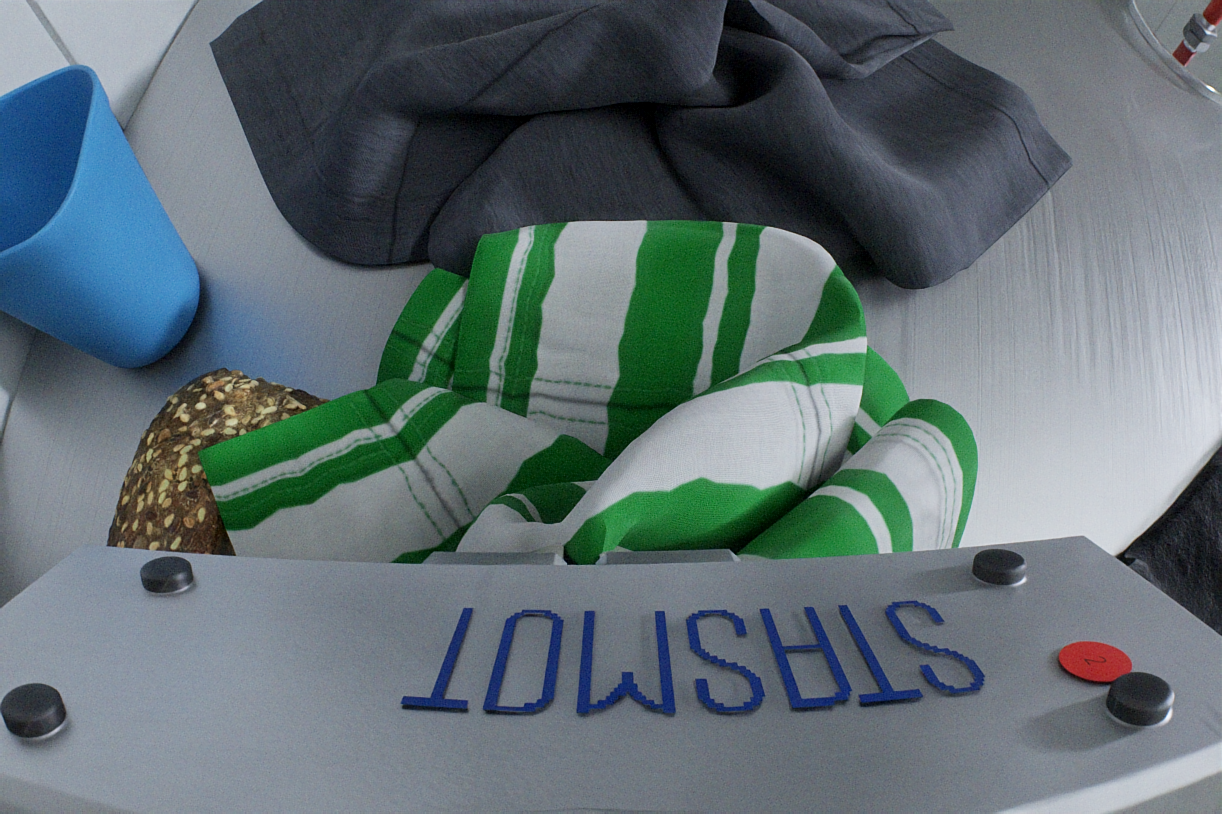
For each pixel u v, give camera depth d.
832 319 0.203
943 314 0.263
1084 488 0.244
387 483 0.210
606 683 0.061
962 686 0.057
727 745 0.052
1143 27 0.316
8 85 0.209
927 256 0.243
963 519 0.179
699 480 0.146
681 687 0.060
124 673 0.056
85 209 0.170
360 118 0.239
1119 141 0.293
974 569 0.077
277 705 0.055
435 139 0.267
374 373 0.253
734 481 0.152
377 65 0.242
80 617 0.064
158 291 0.224
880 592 0.075
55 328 0.203
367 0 0.291
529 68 0.233
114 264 0.194
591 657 0.064
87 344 0.220
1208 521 0.232
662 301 0.232
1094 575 0.075
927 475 0.160
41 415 0.247
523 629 0.070
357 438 0.211
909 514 0.154
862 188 0.236
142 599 0.070
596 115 0.266
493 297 0.229
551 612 0.073
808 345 0.187
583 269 0.231
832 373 0.181
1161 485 0.244
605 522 0.126
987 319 0.263
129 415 0.248
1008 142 0.272
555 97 0.245
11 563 0.229
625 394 0.231
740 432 0.156
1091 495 0.243
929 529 0.161
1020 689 0.056
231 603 0.071
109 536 0.208
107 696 0.052
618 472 0.139
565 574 0.081
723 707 0.057
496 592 0.077
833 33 0.280
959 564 0.081
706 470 0.147
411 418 0.217
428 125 0.259
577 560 0.122
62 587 0.070
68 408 0.248
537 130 0.258
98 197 0.177
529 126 0.259
